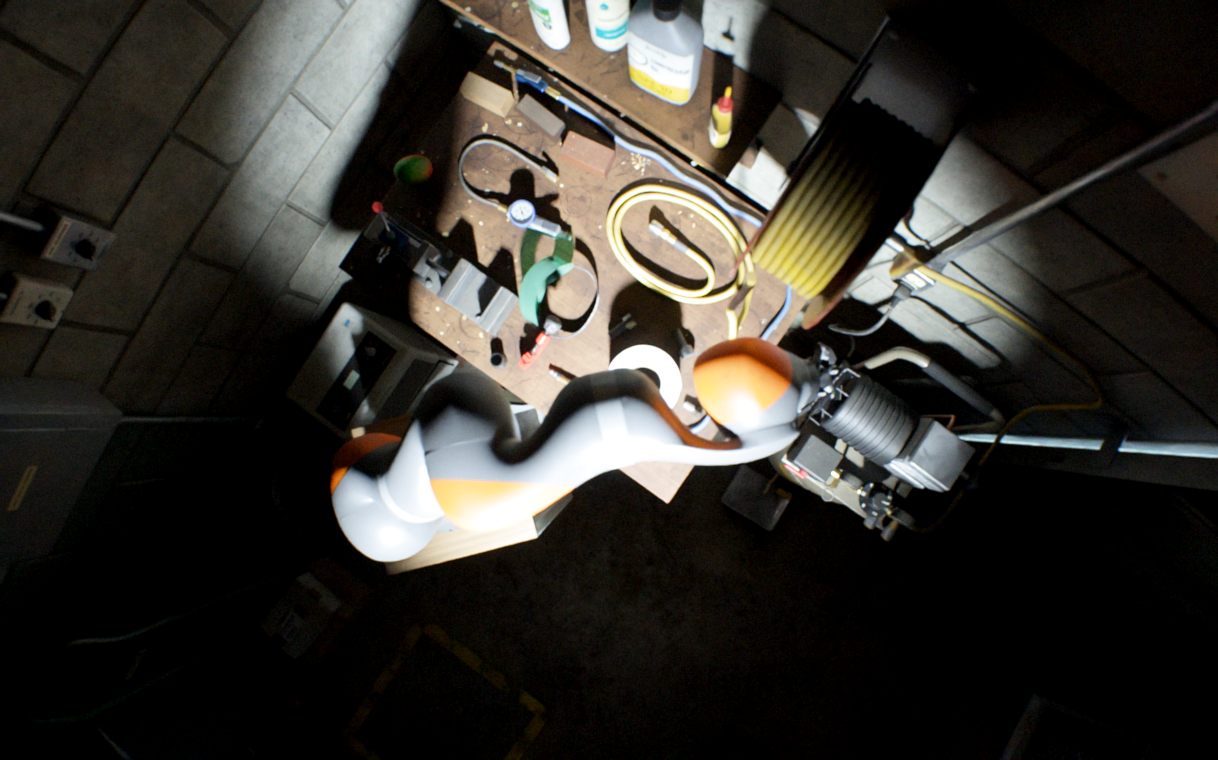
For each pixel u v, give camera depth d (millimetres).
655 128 997
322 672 2365
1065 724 2195
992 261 1025
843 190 689
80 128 912
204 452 1786
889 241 785
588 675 2308
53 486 1130
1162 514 1387
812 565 2273
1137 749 2177
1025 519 2232
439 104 1802
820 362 1089
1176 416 1029
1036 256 926
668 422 851
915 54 718
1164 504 1329
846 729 2249
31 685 1209
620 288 1434
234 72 1123
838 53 819
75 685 1607
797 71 911
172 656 1970
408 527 1165
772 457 2006
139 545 1735
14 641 1415
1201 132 541
